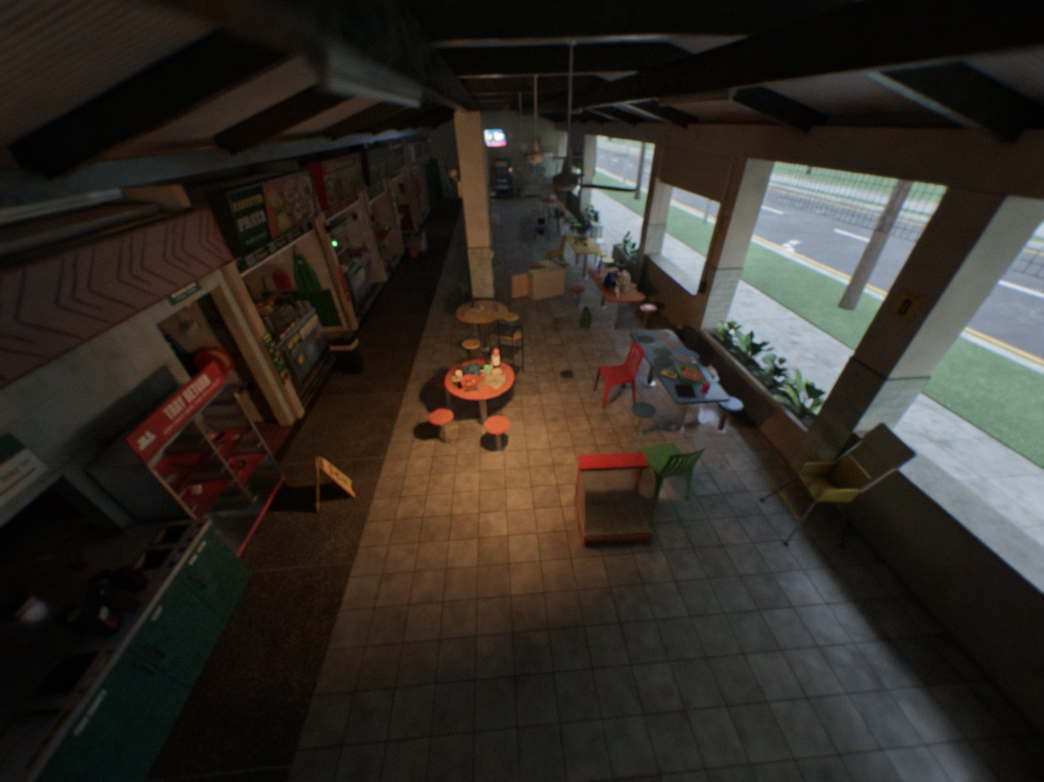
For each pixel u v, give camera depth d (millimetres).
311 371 6262
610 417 5291
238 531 3712
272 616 3261
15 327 2362
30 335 2434
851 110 3475
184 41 1811
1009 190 2423
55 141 2045
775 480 4308
